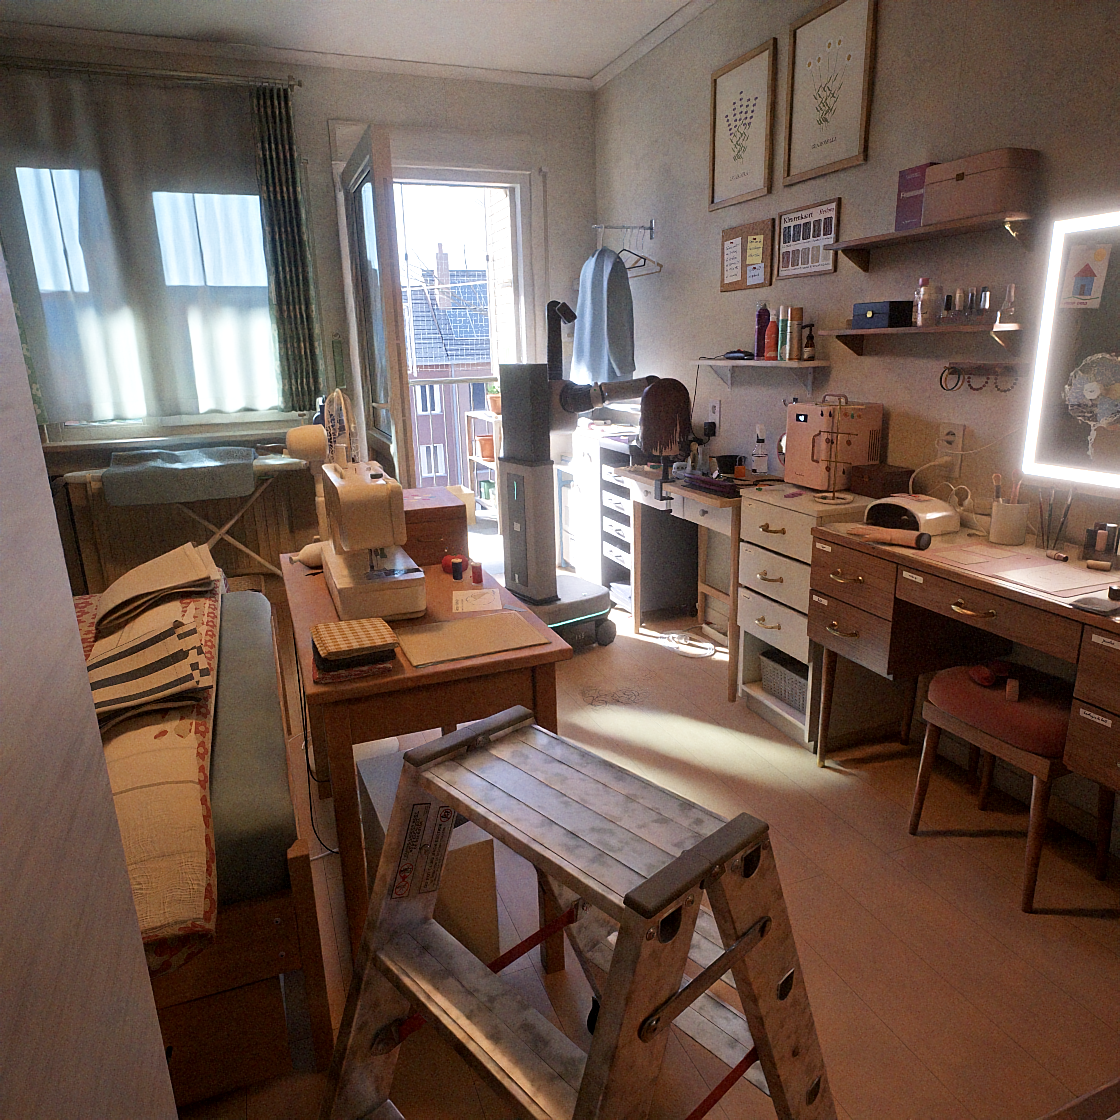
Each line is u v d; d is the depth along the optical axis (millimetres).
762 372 3115
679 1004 795
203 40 3453
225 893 1323
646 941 741
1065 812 2105
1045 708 1783
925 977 1631
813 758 2489
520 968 1684
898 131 2356
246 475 3487
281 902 1344
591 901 792
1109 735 1506
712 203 3266
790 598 2446
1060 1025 1510
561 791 966
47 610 263
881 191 2444
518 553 3300
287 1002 1613
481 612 1665
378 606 1585
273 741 1588
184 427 3859
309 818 2244
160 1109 332
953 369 2239
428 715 1431
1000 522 1994
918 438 2428
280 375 3803
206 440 3763
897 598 1989
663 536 3592
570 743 1081
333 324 3966
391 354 3218
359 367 4059
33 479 267
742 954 869
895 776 2375
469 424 5978
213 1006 1348
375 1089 1064
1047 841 2054
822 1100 1124
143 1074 311
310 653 1466
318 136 3743
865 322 2399
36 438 277
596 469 3906
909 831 2096
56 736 254
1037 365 1996
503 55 3732
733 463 3122
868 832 2111
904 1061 1444
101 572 3851
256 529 3985
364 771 1875
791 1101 1047
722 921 865
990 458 2199
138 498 3366
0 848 195
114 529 3748
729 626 2821
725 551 3526
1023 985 1604
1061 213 1929
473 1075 1440
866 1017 1539
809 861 2001
